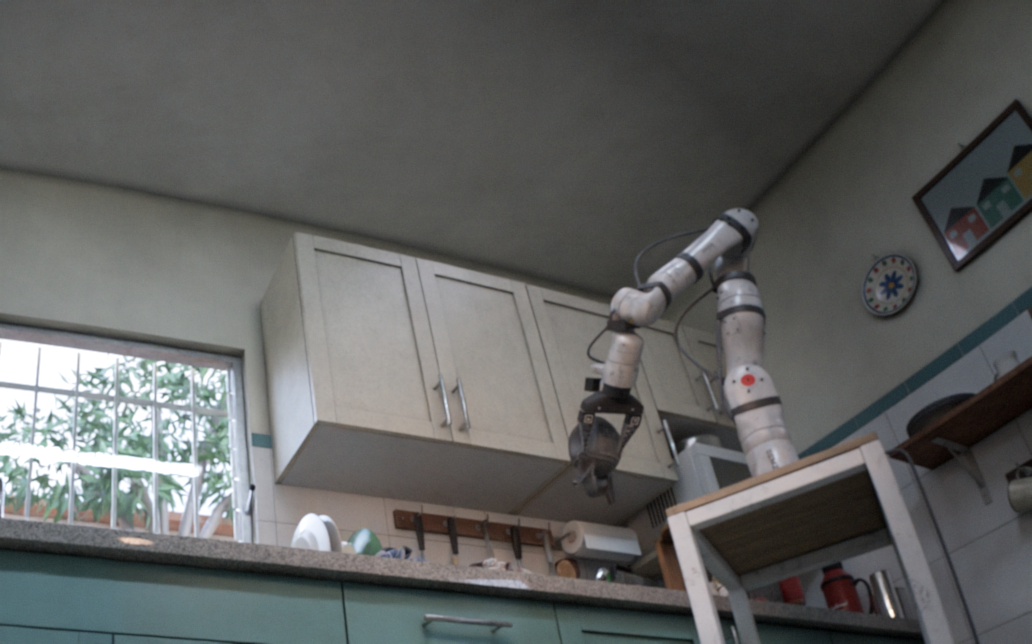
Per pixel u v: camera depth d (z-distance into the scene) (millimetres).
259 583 1601
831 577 2305
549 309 2596
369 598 1649
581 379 2496
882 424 2267
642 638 1801
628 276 3140
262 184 2778
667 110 2440
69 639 1462
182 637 1517
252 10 2202
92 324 2510
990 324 1908
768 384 1512
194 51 2321
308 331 2264
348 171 2726
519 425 2338
